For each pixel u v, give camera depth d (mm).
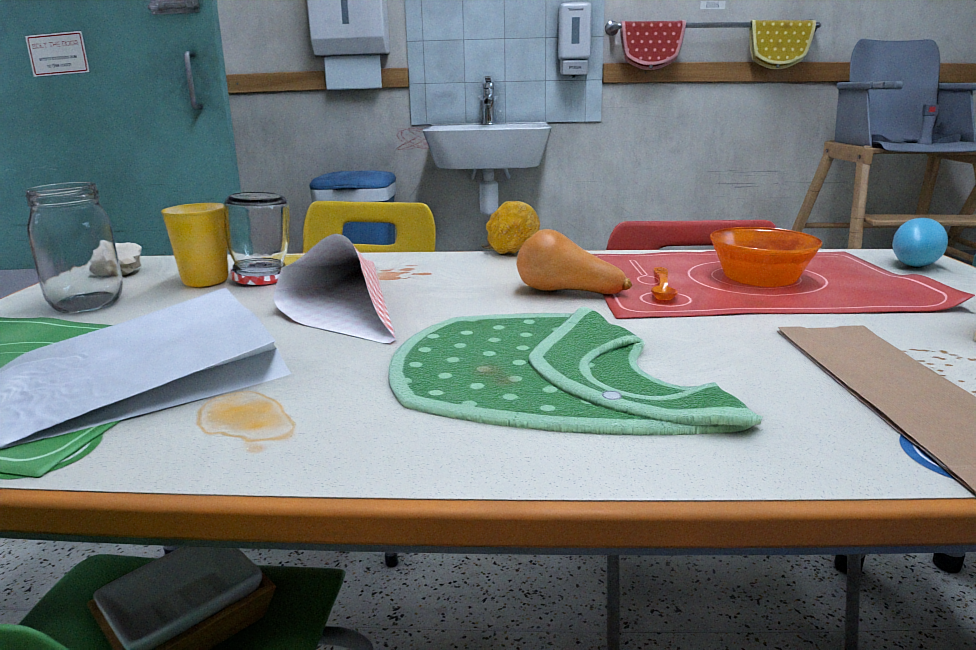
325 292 722
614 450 393
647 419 419
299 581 591
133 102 1781
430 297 697
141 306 690
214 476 374
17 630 239
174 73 1754
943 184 2424
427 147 2477
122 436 420
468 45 2339
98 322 643
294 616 547
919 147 1947
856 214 1983
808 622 884
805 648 841
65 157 1833
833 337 551
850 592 806
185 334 497
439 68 2371
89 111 1790
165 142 1817
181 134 1810
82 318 656
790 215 2496
